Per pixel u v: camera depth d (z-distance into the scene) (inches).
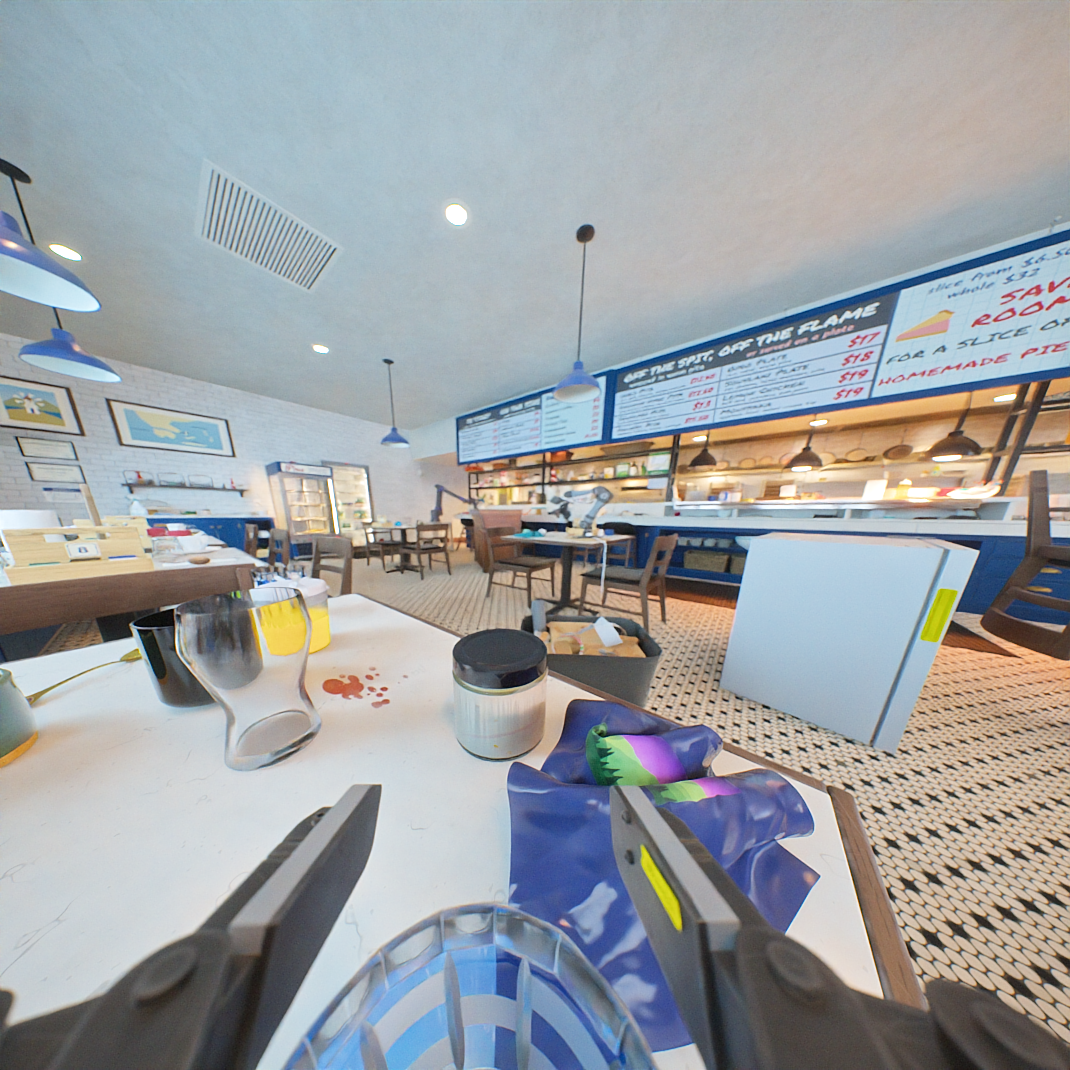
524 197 58.23
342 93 43.86
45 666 12.65
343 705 10.20
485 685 7.29
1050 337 64.47
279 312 92.30
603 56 40.18
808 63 40.72
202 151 51.03
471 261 73.16
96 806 6.68
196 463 144.43
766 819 5.20
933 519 84.89
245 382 142.73
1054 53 39.73
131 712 9.79
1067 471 135.70
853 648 35.52
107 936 4.64
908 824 27.08
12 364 106.14
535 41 38.93
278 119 46.81
